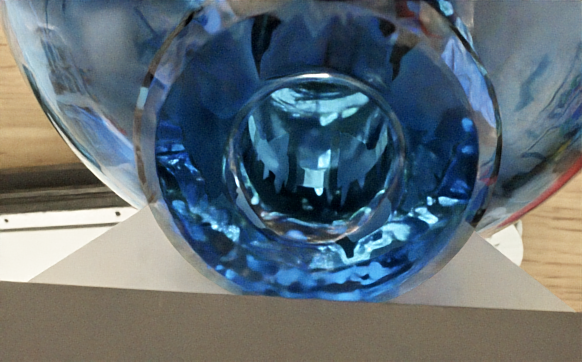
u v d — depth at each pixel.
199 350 0.088
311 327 0.091
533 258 0.428
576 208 0.419
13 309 0.091
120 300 0.093
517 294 0.126
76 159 0.419
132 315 0.091
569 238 0.424
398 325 0.092
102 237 0.132
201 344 0.089
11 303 0.092
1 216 0.396
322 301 0.094
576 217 0.421
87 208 0.390
